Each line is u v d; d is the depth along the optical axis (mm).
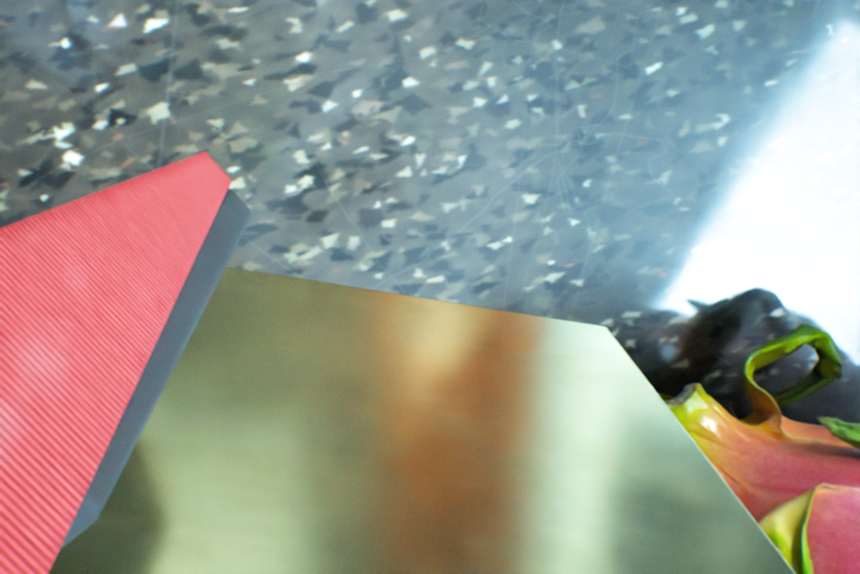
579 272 243
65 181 226
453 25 229
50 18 219
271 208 232
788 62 239
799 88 240
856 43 240
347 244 236
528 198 238
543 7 230
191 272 60
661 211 243
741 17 235
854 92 242
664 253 245
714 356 251
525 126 235
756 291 249
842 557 206
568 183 239
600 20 232
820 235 248
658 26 234
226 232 67
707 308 249
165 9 221
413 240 237
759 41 237
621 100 236
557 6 230
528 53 232
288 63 226
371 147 232
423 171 234
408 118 232
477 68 231
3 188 225
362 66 228
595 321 246
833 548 207
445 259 239
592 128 237
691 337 250
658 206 242
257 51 225
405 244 237
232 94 226
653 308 247
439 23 228
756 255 247
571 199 239
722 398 254
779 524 209
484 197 237
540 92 234
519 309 243
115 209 53
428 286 240
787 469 222
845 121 243
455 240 238
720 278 248
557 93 234
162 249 54
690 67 236
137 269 51
